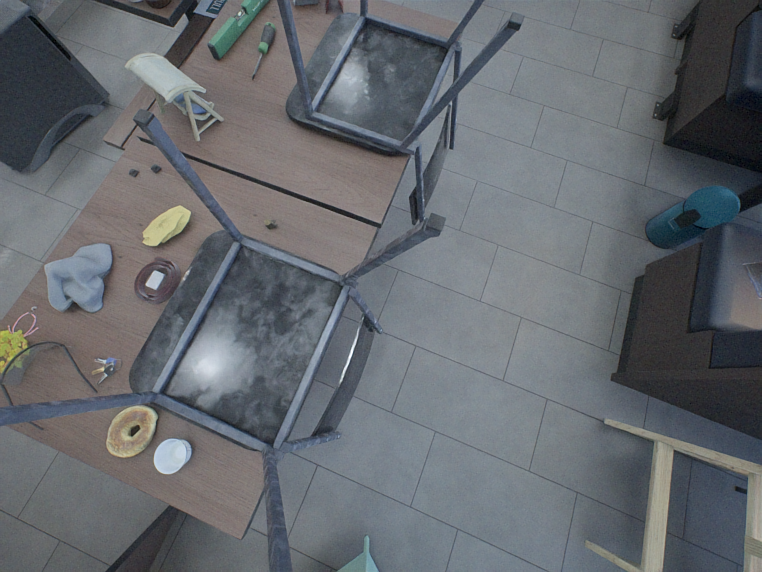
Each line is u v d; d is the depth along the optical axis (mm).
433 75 1037
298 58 789
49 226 1763
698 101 1699
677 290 1360
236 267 865
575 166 1856
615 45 2092
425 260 1707
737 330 1153
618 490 1427
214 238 887
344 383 1022
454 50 1042
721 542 1378
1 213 1783
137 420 771
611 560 1241
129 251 910
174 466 750
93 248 891
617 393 1532
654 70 2037
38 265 1704
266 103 1044
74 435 786
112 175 974
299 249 911
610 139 1904
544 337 1601
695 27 2001
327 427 1037
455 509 1408
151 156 992
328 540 1379
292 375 792
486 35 2117
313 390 1538
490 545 1373
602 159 1869
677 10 2167
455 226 1758
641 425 1495
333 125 973
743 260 1218
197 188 633
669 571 1351
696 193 1451
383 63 1048
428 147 1890
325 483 1435
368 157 995
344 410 1140
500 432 1489
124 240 919
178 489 755
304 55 1094
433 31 1123
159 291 856
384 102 1010
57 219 1774
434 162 1243
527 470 1447
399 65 1047
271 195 955
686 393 1303
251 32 1118
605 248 1724
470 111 1957
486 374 1556
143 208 945
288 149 1001
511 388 1539
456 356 1579
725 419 1408
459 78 674
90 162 1868
